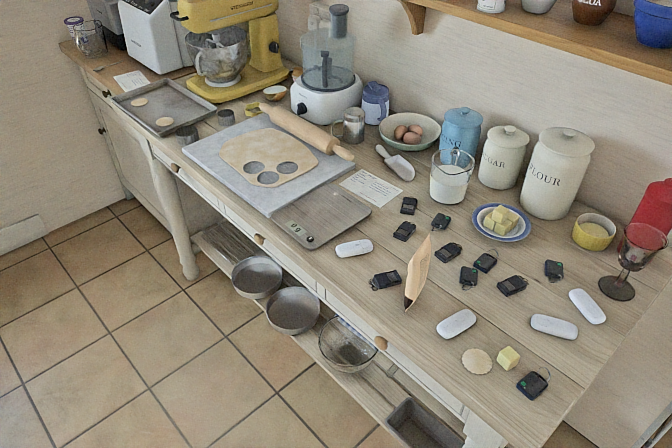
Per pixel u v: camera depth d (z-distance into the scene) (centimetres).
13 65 207.6
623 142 118.4
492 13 106.1
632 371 146.9
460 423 157.7
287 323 186.6
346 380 169.1
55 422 179.2
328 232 121.6
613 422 161.8
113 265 237.0
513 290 108.5
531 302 107.5
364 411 182.0
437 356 97.5
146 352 201.0
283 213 127.0
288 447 172.2
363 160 147.6
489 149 131.7
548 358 97.1
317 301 190.7
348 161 144.1
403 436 154.5
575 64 118.4
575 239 120.9
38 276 231.9
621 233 123.6
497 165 131.8
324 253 118.8
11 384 190.6
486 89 139.8
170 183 192.6
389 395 165.0
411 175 141.1
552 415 88.4
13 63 207.2
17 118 218.6
